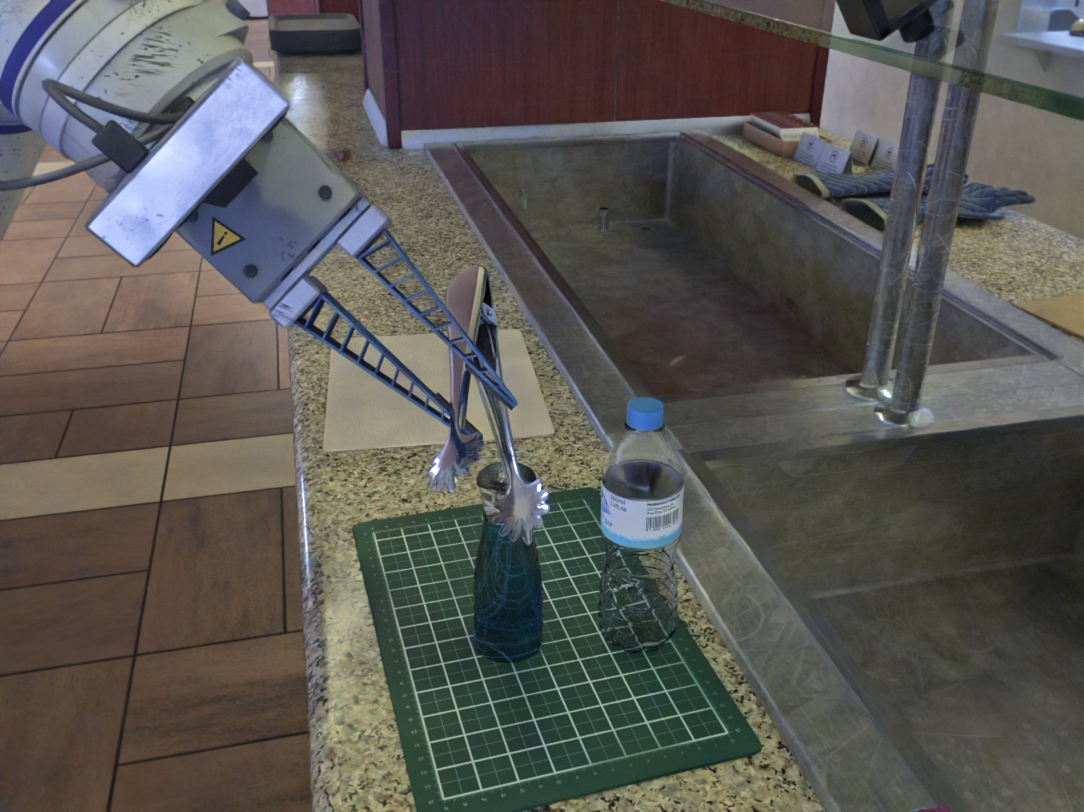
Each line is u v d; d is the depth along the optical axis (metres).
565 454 1.067
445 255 1.643
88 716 1.950
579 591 0.853
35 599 2.267
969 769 0.932
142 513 2.581
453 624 0.813
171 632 2.171
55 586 2.310
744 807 0.658
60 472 2.758
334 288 1.502
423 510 0.968
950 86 0.959
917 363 1.076
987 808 0.892
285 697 2.000
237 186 0.447
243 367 3.371
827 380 1.198
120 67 0.426
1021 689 1.026
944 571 1.195
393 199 1.935
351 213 0.480
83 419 3.032
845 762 0.672
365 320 1.392
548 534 0.928
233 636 2.161
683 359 1.741
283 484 2.713
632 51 2.354
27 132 0.503
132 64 0.427
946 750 0.952
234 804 1.766
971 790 0.910
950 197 0.994
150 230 0.394
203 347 3.514
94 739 1.897
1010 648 1.082
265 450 2.876
